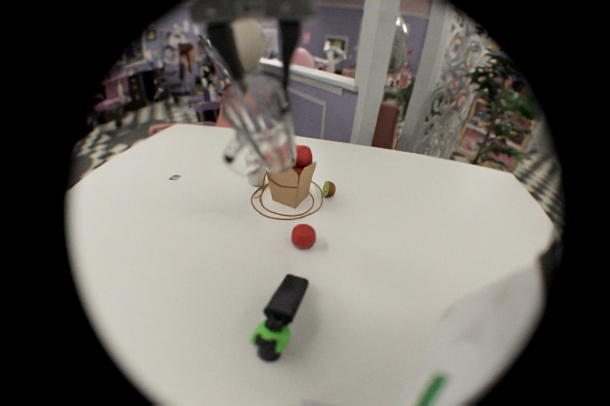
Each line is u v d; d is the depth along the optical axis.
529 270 0.160
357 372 0.348
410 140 1.447
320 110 1.363
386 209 0.704
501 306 0.163
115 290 0.416
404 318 0.427
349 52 6.742
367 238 0.597
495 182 0.922
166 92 5.089
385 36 0.885
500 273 0.524
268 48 7.134
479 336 0.168
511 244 0.612
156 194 0.685
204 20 0.187
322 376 0.341
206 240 0.551
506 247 0.601
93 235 0.525
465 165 1.030
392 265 0.531
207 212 0.634
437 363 0.179
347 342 0.387
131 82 4.042
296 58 2.574
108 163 0.831
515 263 0.553
